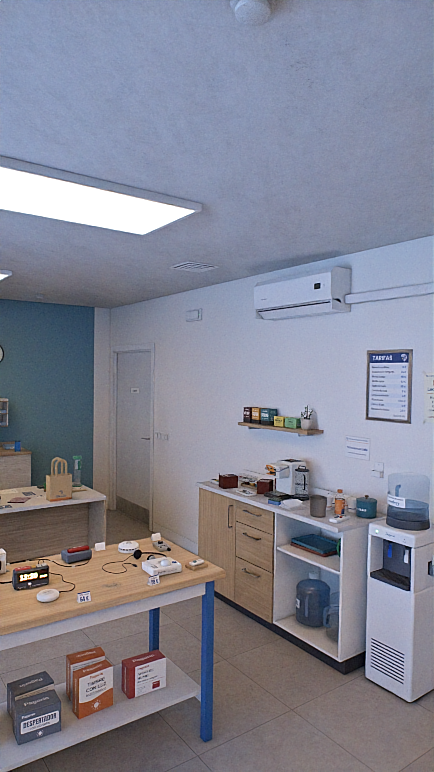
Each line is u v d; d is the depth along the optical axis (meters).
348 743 2.515
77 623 2.136
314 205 2.589
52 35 1.300
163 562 2.445
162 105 1.640
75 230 3.103
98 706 2.391
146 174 2.215
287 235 3.153
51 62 1.415
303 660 3.258
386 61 1.390
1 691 2.888
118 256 3.782
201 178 2.252
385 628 2.937
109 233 3.161
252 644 3.446
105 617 2.207
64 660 3.217
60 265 4.124
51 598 2.129
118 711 2.394
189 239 3.279
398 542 2.871
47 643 3.417
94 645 3.403
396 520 2.931
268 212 2.712
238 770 2.334
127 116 1.713
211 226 2.984
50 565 2.535
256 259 3.821
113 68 1.441
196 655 3.301
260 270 4.221
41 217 2.720
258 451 4.403
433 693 2.924
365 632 3.203
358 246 3.393
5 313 6.072
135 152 1.994
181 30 1.277
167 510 5.640
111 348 6.777
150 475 5.923
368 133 1.809
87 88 1.545
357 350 3.554
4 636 1.969
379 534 2.971
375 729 2.618
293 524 3.628
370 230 3.016
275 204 2.583
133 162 2.090
